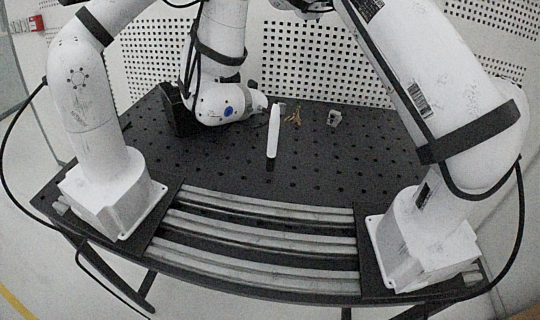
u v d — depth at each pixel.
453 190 0.120
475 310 0.603
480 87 0.102
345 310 0.670
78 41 0.232
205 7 0.353
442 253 0.191
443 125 0.121
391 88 0.163
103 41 0.340
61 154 1.518
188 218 0.350
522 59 0.519
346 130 0.625
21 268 0.807
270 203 0.382
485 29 0.536
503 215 0.766
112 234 0.282
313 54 0.752
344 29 0.700
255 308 0.858
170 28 0.824
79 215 0.293
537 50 0.479
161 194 0.378
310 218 0.351
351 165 0.501
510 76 0.565
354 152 0.541
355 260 0.295
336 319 0.773
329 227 0.353
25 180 1.407
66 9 0.886
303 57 0.765
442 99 0.120
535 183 0.609
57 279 0.828
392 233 0.248
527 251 0.532
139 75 0.956
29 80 1.216
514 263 0.578
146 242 0.297
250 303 0.881
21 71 1.201
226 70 0.383
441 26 0.119
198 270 0.285
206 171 0.490
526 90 0.556
